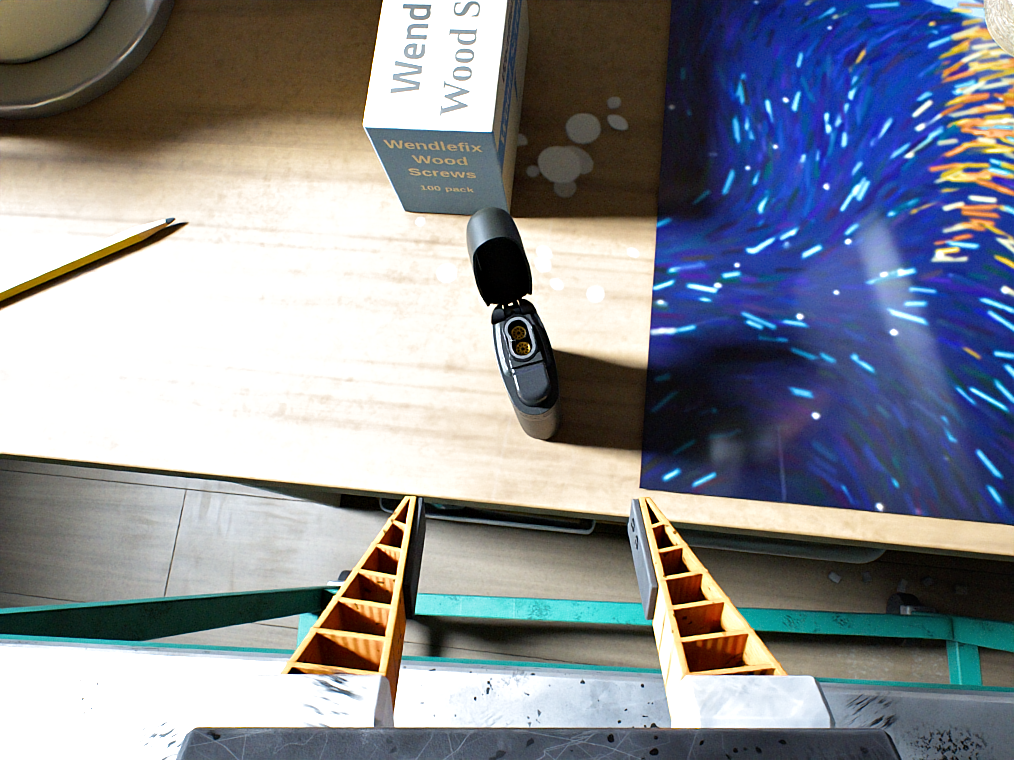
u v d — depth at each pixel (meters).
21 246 0.360
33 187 0.368
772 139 0.338
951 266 0.317
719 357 0.316
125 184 0.364
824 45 0.347
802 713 0.143
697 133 0.342
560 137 0.350
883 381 0.308
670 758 0.126
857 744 0.129
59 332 0.348
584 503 0.308
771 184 0.333
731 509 0.303
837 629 0.885
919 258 0.319
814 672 1.063
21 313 0.352
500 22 0.285
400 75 0.283
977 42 0.341
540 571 1.128
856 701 0.262
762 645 0.160
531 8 0.368
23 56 0.367
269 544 1.173
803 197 0.330
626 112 0.350
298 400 0.330
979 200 0.323
